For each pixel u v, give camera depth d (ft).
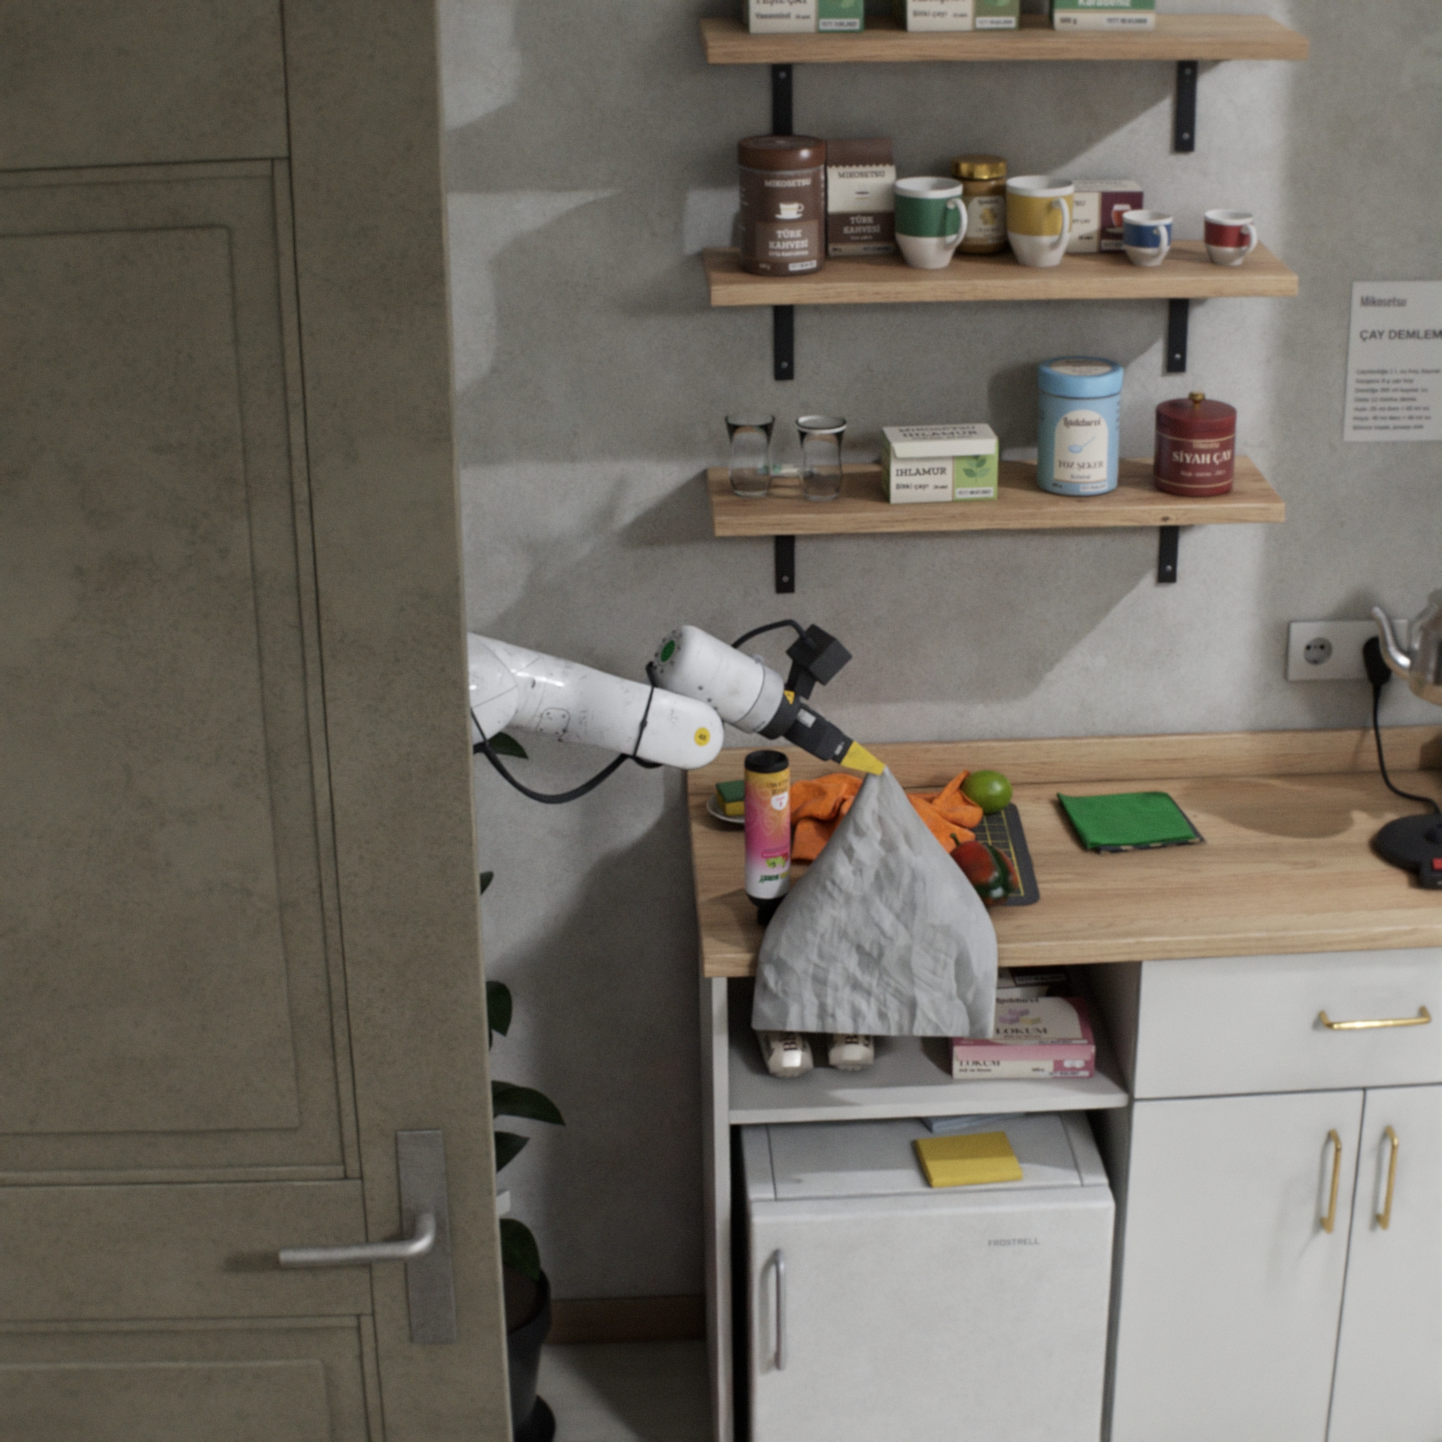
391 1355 7.944
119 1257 7.774
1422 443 11.472
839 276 10.500
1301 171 11.002
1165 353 11.267
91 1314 7.844
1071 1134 11.353
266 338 6.807
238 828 7.292
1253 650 11.790
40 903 7.346
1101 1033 11.384
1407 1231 11.179
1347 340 11.284
